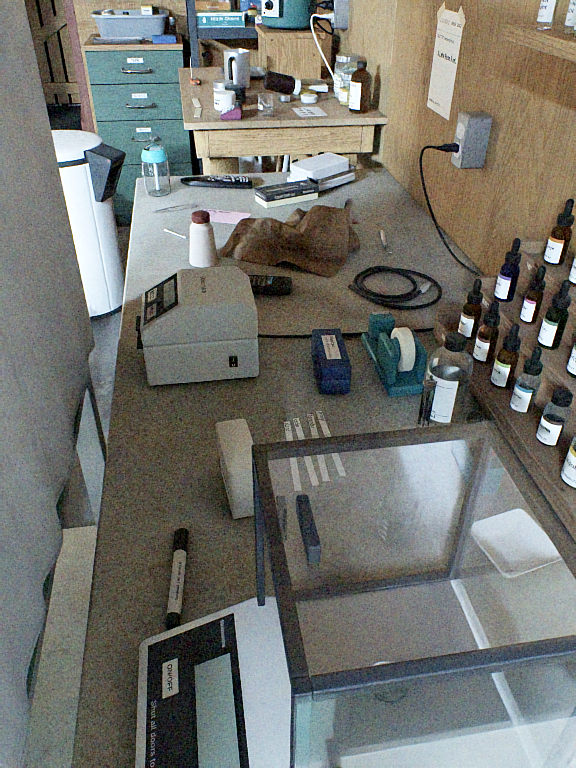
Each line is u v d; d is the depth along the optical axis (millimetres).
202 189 1733
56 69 5555
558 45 754
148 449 861
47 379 773
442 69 1442
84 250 2469
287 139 1870
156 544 727
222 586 682
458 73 1364
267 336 1085
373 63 1945
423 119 1584
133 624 643
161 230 1492
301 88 2110
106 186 2412
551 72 1026
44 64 5518
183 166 3339
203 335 935
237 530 746
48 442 771
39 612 653
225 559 711
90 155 2302
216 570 699
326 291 1247
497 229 1252
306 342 1091
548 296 959
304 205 1641
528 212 1132
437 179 1529
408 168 1721
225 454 732
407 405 948
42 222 827
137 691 586
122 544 727
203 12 2992
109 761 537
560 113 1011
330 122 1833
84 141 2343
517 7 1109
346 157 1969
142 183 1768
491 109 1234
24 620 616
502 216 1228
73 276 1002
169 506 776
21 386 687
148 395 961
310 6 2205
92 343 1095
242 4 3199
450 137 1434
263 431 895
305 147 1892
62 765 1017
